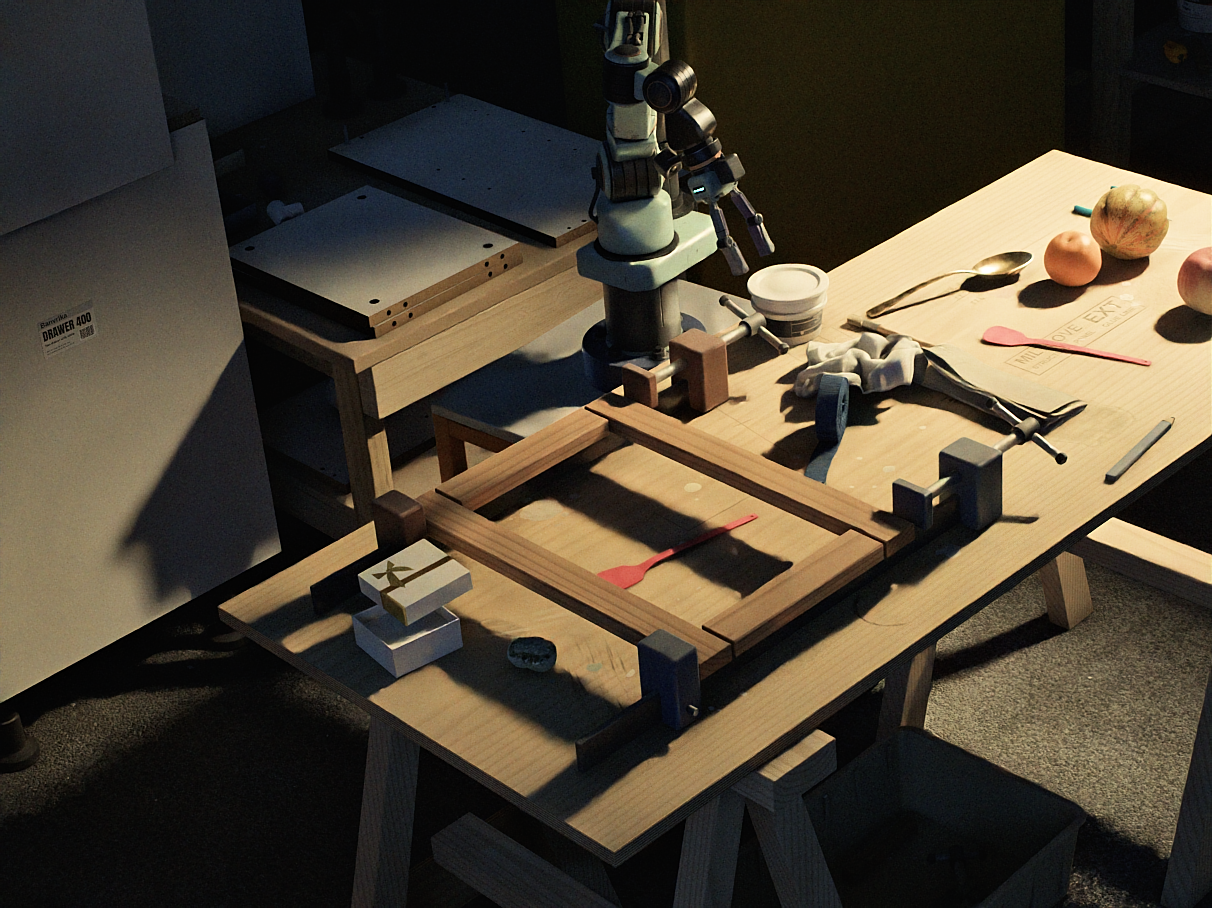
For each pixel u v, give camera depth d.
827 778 3.386
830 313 2.978
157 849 3.375
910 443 2.691
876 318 2.956
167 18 4.025
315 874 3.300
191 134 3.373
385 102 4.245
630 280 3.087
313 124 4.184
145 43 3.234
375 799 2.686
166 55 4.047
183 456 3.544
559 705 2.321
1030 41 4.395
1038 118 4.476
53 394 3.347
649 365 3.134
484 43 6.021
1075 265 2.944
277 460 3.879
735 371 2.870
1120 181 3.238
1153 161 5.079
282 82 4.236
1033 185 3.251
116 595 3.538
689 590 2.474
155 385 3.467
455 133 4.049
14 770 3.556
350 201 3.797
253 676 3.721
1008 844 3.191
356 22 4.362
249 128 4.193
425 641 2.387
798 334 2.905
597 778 2.218
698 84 4.090
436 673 2.384
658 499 2.633
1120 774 3.340
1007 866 3.188
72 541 3.450
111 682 3.739
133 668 3.767
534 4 6.237
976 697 3.520
